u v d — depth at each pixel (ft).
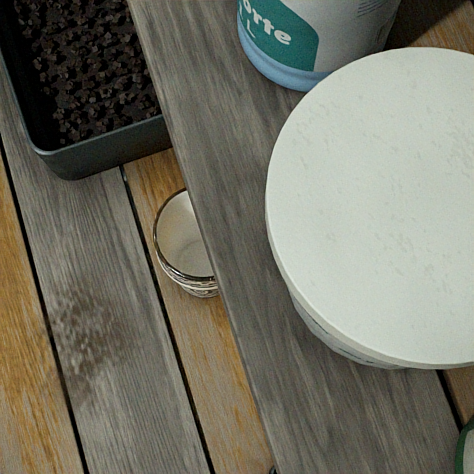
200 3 1.719
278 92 1.668
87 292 2.938
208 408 2.836
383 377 1.520
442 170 1.266
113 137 2.773
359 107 1.292
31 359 2.874
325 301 1.211
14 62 2.971
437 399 1.510
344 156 1.270
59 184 3.043
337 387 1.514
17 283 2.944
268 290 1.561
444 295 1.215
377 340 1.196
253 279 1.566
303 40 1.476
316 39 1.466
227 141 1.639
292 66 1.568
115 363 2.873
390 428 1.496
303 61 1.542
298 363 1.525
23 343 2.888
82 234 2.993
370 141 1.277
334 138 1.278
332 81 1.303
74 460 2.786
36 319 2.910
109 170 3.059
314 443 1.488
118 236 2.993
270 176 1.261
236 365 2.875
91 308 2.923
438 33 1.706
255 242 1.585
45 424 2.816
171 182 3.049
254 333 1.539
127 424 2.819
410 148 1.275
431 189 1.258
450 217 1.246
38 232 2.994
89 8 3.045
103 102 2.947
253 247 1.582
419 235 1.238
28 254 2.978
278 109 1.658
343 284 1.218
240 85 1.671
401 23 1.711
